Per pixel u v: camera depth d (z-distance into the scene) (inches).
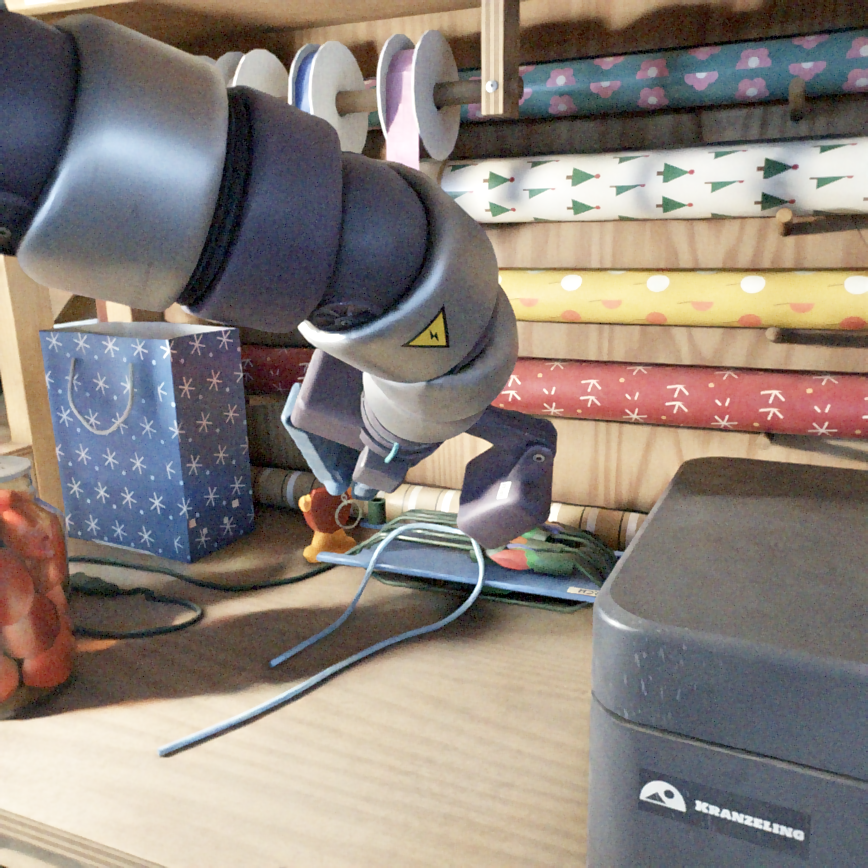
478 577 28.32
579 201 29.41
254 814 19.20
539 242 32.65
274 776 20.46
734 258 29.95
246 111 11.88
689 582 15.71
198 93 10.95
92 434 34.15
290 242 11.78
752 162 26.95
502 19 22.06
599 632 14.92
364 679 24.61
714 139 29.29
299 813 19.19
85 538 35.90
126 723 22.77
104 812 19.41
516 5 22.86
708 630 13.91
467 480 23.70
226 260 11.69
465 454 36.23
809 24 27.40
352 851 18.02
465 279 14.04
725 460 23.36
